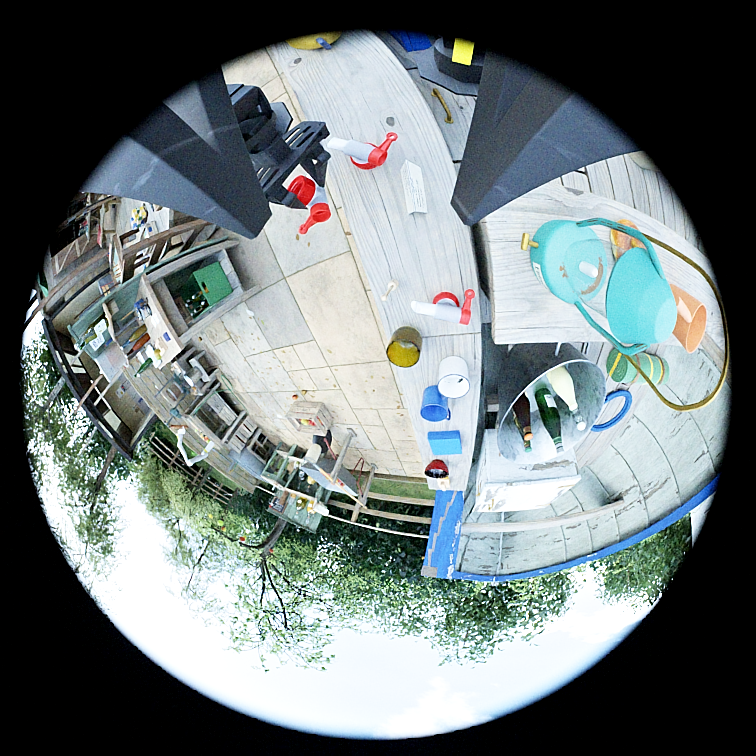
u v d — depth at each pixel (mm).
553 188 114
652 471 319
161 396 2148
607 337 123
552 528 1165
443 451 760
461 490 1114
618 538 388
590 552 585
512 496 723
